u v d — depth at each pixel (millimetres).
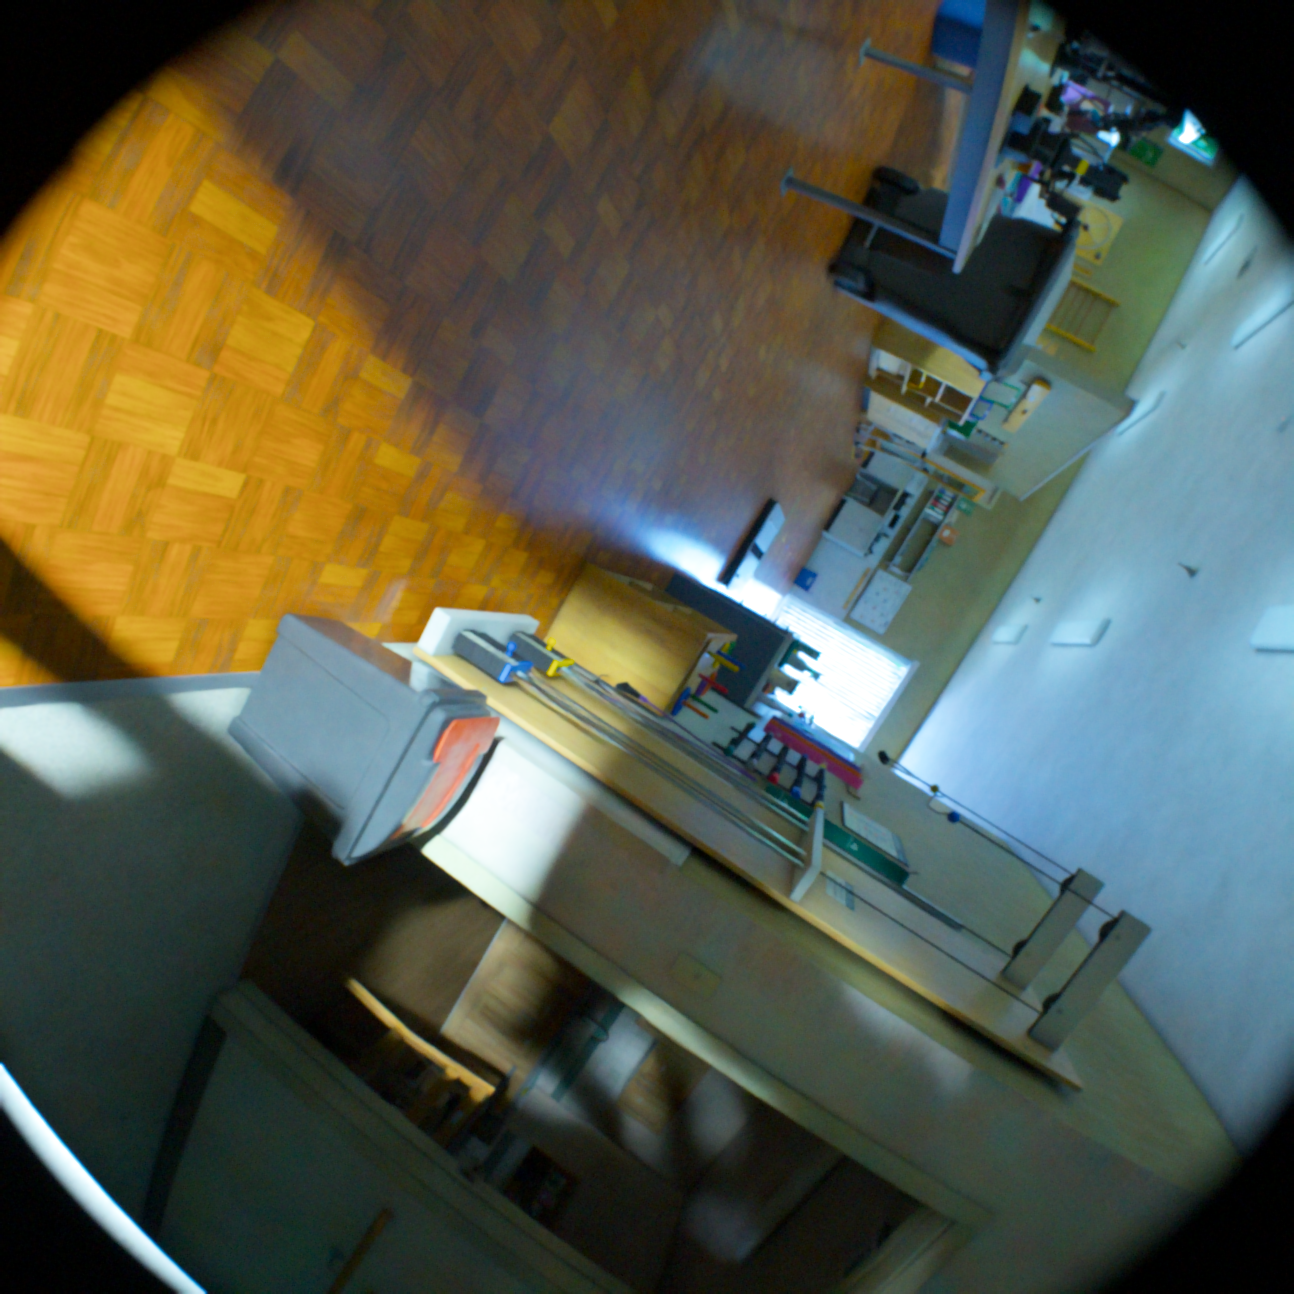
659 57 1459
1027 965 1940
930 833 3740
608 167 1561
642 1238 5164
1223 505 4466
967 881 3120
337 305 1154
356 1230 1955
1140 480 6780
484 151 1222
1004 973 1959
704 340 2661
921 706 11054
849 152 2831
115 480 968
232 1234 2139
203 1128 2123
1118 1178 1348
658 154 1695
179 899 1653
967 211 2040
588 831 1663
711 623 3594
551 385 1909
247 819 1752
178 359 954
